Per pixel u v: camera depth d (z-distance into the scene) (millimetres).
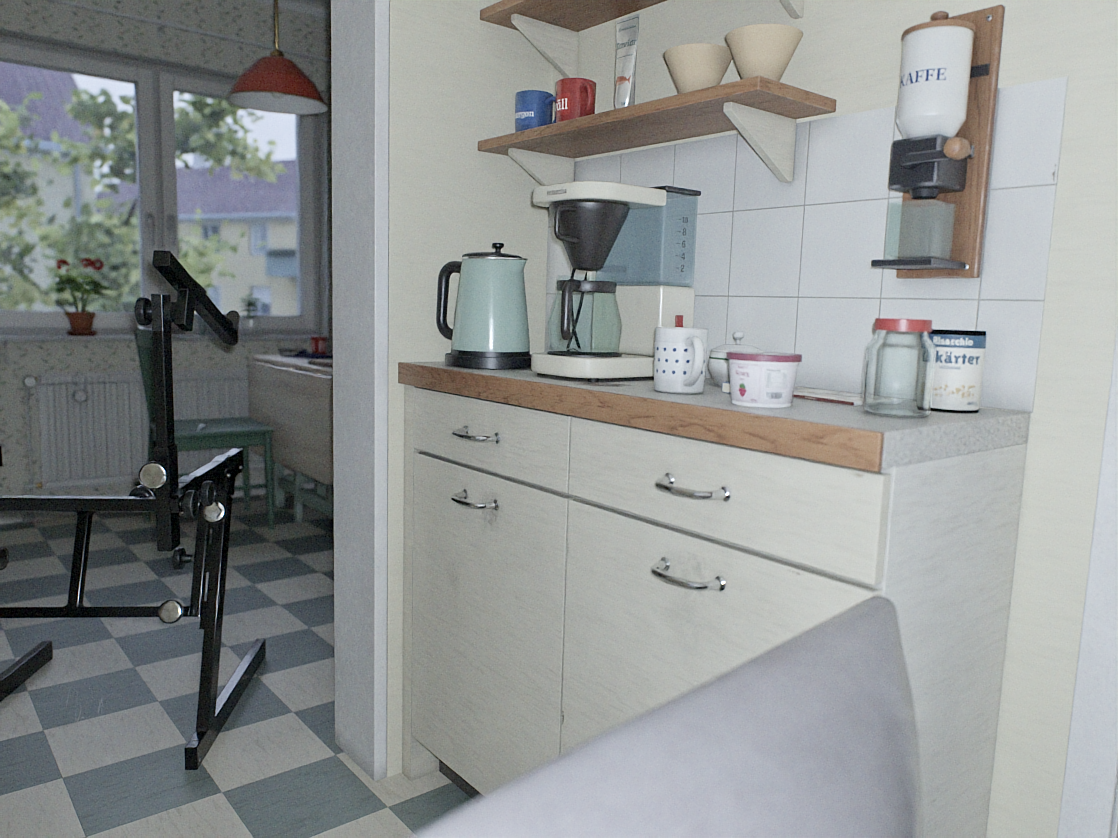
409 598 1771
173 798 1729
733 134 1497
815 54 1364
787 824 573
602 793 532
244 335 4271
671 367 1245
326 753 1918
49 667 2310
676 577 1109
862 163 1308
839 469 958
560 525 1360
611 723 1292
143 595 2883
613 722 1289
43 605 2763
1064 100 1085
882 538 933
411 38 1655
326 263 4509
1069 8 1077
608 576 1277
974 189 1163
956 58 1106
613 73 1727
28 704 2101
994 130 1154
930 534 999
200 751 1851
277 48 2943
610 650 1284
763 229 1459
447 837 477
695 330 1236
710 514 1112
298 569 3211
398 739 1836
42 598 2825
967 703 1122
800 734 654
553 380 1410
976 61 1151
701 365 1211
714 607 1116
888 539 939
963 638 1090
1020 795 1184
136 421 3930
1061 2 1084
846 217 1335
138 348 3652
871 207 1301
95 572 3103
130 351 3952
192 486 1768
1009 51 1136
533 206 1889
